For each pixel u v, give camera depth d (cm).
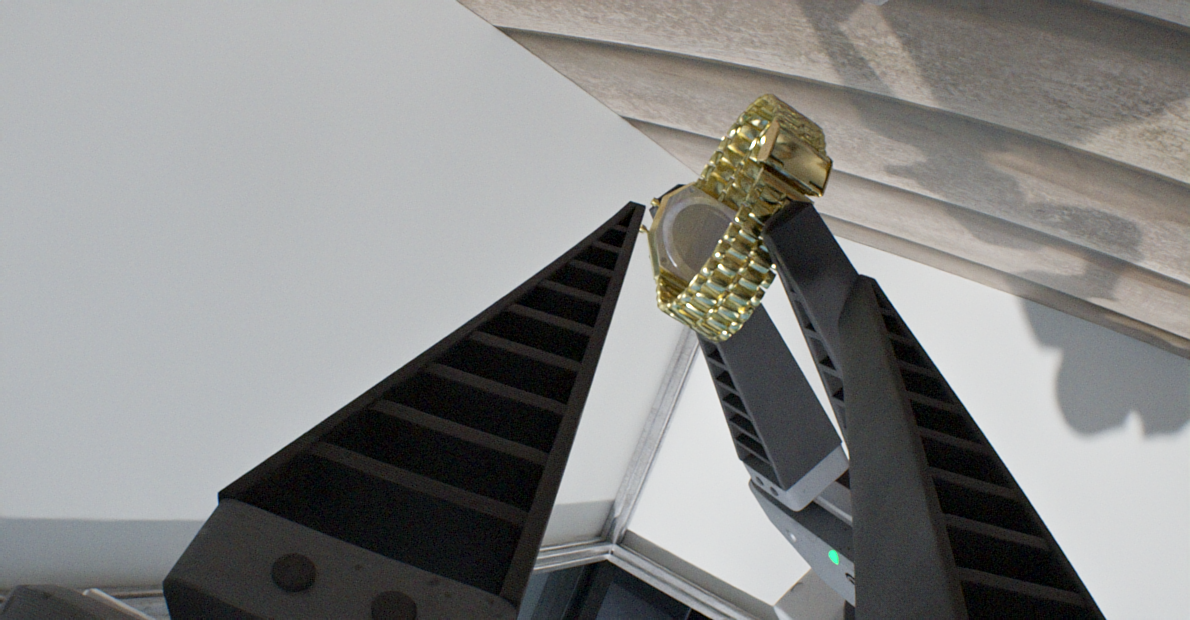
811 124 20.5
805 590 35.5
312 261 66.9
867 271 115.5
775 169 19.2
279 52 57.3
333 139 64.3
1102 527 90.7
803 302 18.4
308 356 69.9
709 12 50.8
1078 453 94.5
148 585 62.1
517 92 80.0
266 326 65.1
